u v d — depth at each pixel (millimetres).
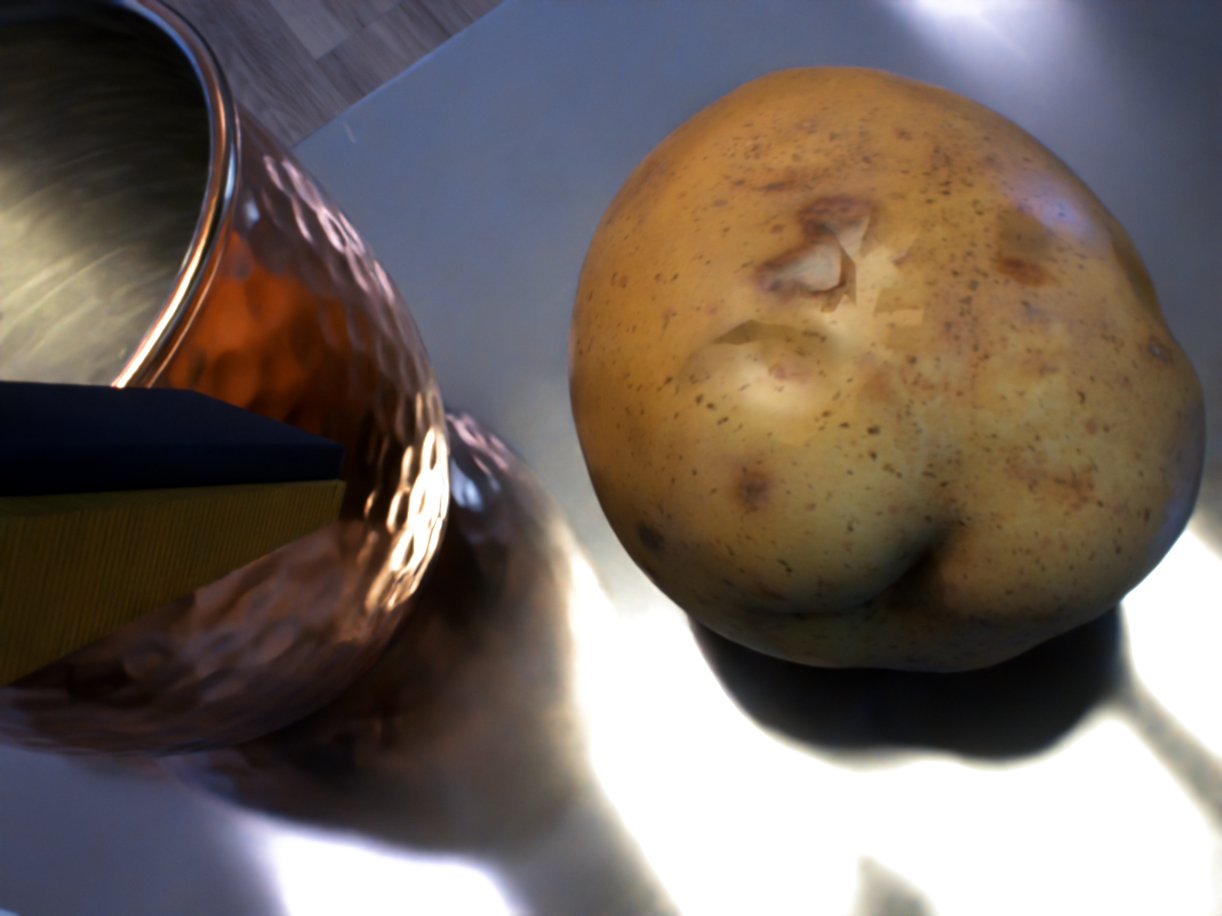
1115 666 168
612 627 192
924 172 129
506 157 245
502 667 194
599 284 147
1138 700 165
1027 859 160
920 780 168
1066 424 124
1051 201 130
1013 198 128
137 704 154
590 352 146
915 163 130
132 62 170
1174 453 129
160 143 192
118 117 187
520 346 222
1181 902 153
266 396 141
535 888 177
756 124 141
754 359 128
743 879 169
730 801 175
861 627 141
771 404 126
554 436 211
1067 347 123
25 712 149
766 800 173
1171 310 189
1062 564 127
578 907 174
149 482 52
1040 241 126
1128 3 218
